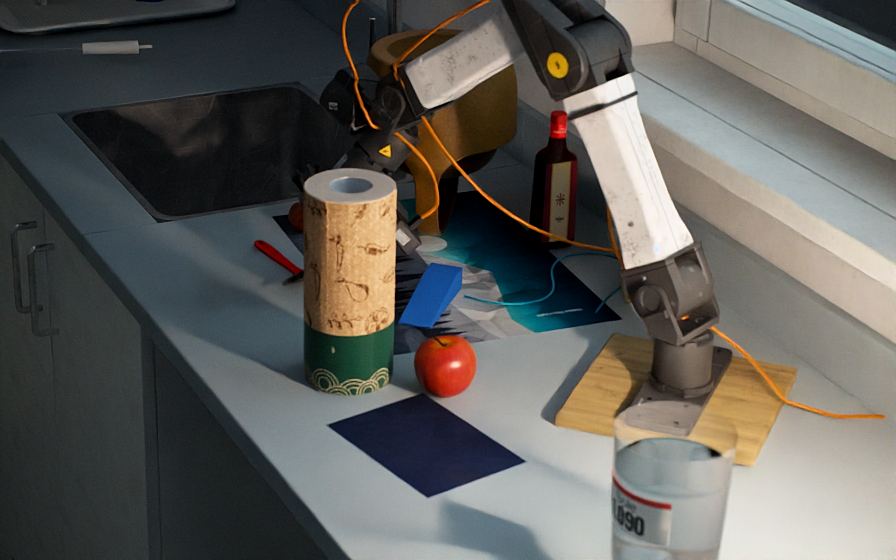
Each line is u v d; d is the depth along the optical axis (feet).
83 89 9.789
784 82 7.729
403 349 7.324
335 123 9.571
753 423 6.793
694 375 6.863
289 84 9.960
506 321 7.562
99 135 9.593
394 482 6.459
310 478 6.467
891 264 6.473
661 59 8.282
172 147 9.795
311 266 6.843
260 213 8.448
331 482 6.448
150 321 7.520
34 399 9.646
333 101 7.534
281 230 8.291
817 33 7.622
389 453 6.626
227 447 8.216
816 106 7.672
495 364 7.238
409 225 7.658
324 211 6.711
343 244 6.742
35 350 9.455
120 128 9.629
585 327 7.537
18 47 10.338
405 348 7.332
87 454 8.893
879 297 6.958
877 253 6.537
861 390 7.033
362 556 6.056
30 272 8.795
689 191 7.944
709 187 7.808
